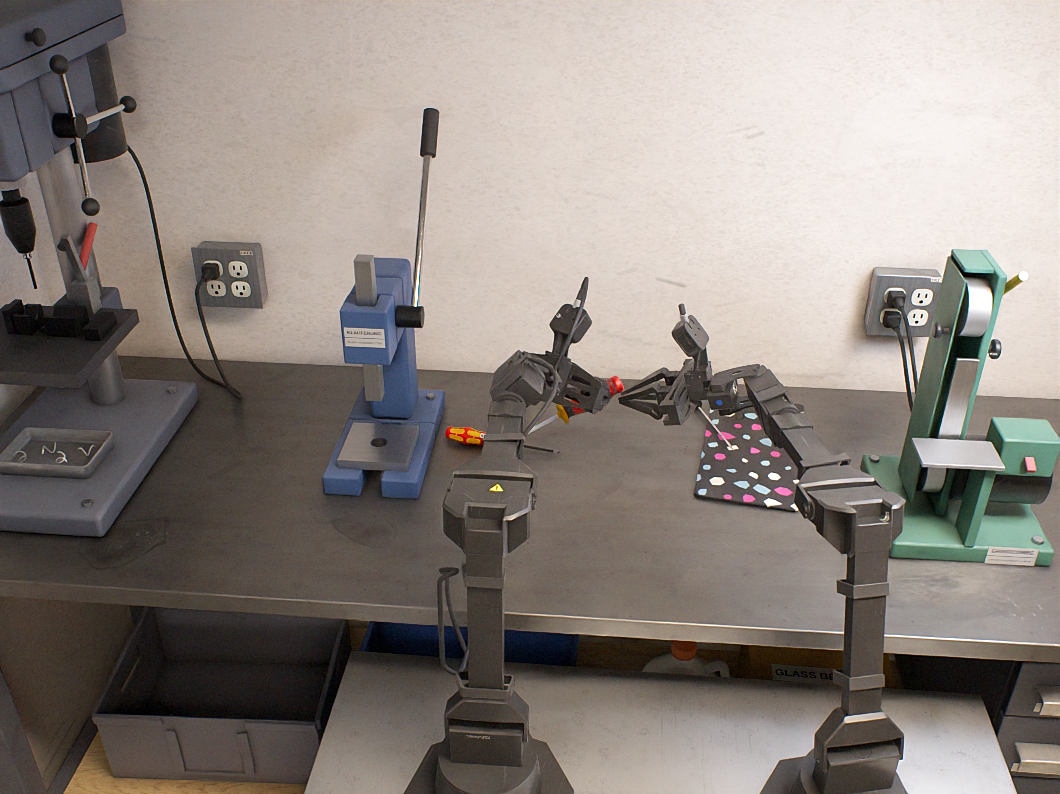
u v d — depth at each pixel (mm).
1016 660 1445
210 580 1427
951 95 1617
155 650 2080
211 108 1727
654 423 1785
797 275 1796
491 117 1696
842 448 1722
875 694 1190
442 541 1505
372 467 1598
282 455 1693
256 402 1837
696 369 1474
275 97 1708
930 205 1712
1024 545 1457
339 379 1909
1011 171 1671
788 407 1363
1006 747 1509
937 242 1744
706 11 1583
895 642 1347
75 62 1487
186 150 1769
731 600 1400
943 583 1431
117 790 1869
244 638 2104
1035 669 1425
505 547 1115
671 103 1660
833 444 1732
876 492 1193
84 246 1588
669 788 1330
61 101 1455
